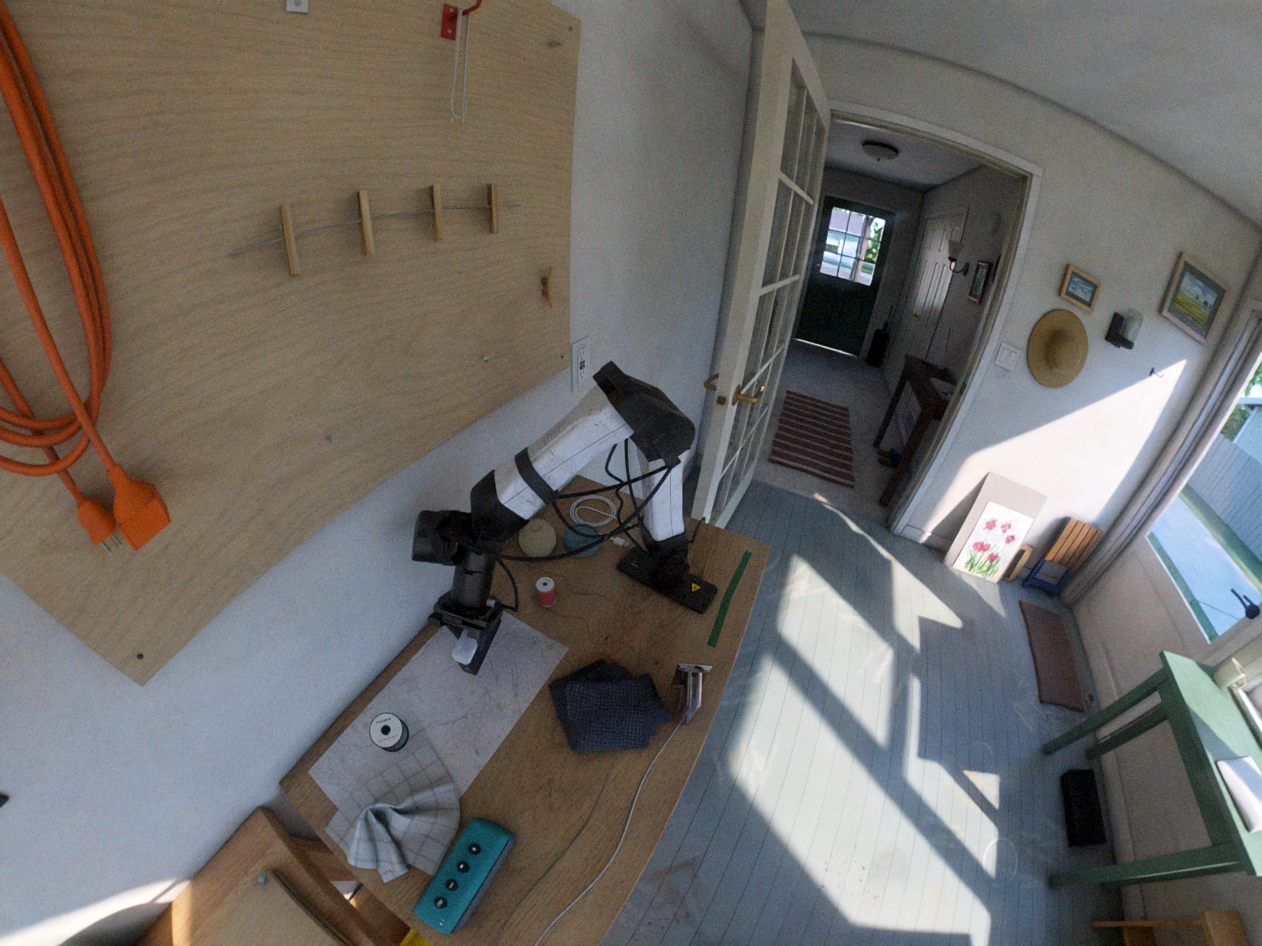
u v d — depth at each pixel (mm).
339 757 384
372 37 183
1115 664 893
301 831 333
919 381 1976
